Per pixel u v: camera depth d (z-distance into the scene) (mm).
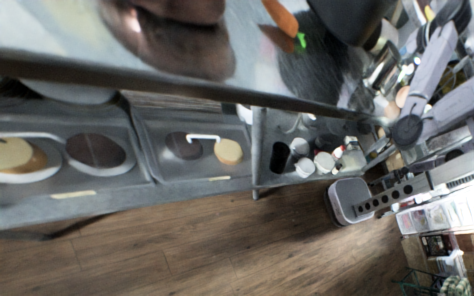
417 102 429
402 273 1902
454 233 1603
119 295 705
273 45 354
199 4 233
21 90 461
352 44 454
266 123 953
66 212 496
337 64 474
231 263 980
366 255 1622
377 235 1763
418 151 1882
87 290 655
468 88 369
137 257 758
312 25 443
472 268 1413
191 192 698
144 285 756
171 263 825
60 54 176
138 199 599
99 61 194
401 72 471
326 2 364
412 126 440
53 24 175
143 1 208
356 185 1352
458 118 404
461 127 1135
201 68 262
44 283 597
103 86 214
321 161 1012
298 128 1077
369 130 1600
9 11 158
